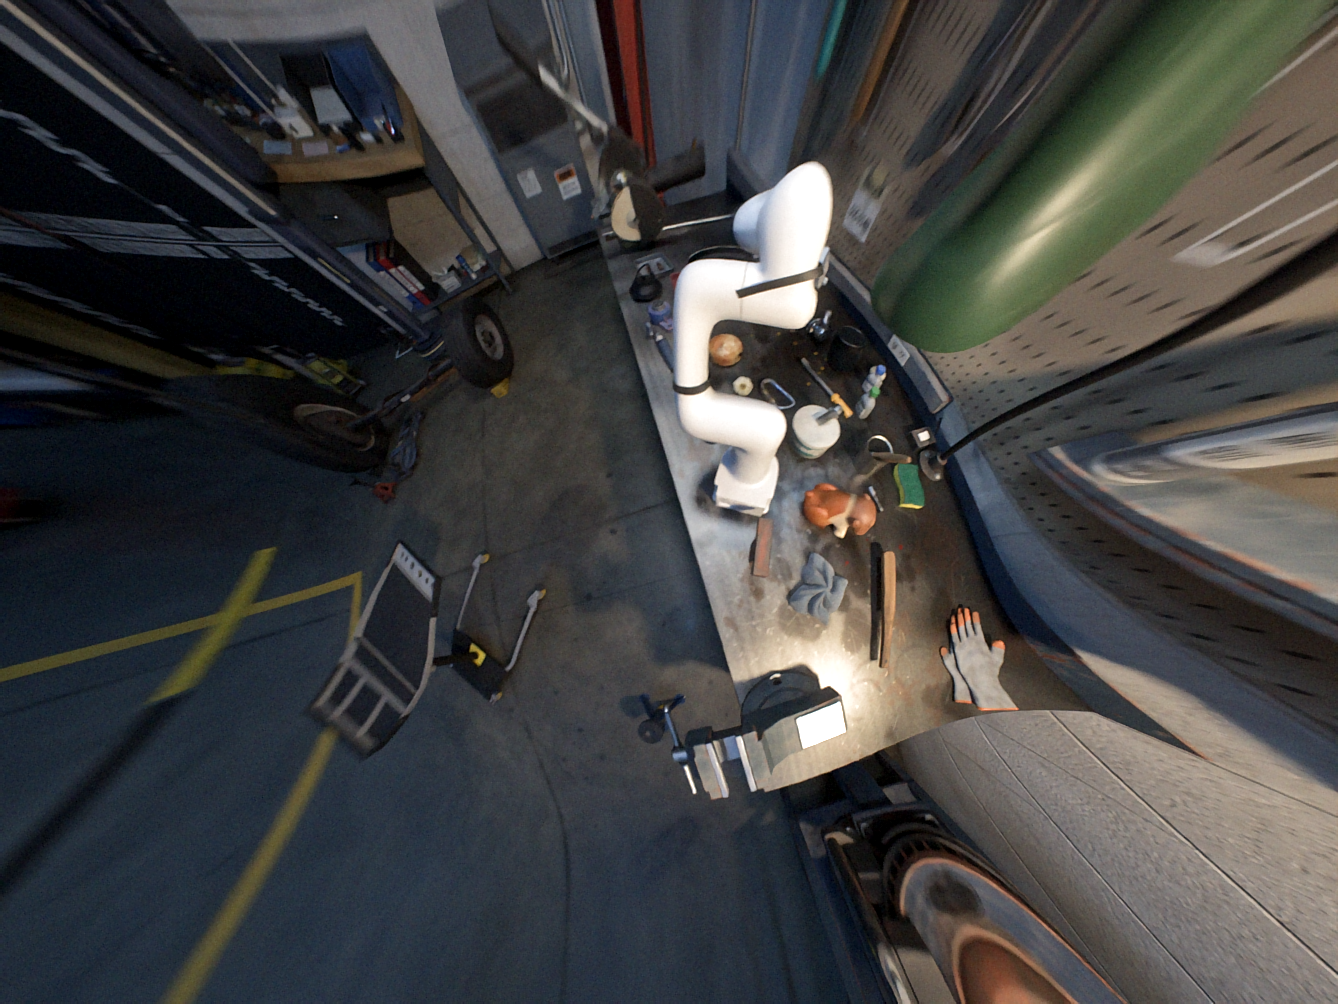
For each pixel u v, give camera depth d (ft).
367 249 6.608
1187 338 0.922
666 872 3.760
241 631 6.291
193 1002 4.521
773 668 1.923
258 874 4.776
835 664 1.862
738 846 3.720
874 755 3.801
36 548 7.655
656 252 3.180
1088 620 1.434
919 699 1.661
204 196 6.685
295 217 5.810
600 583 5.239
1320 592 0.947
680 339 1.134
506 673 4.751
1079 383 1.045
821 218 0.646
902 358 2.024
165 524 7.599
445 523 6.067
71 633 6.788
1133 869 1.869
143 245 7.289
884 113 1.659
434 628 2.950
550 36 4.749
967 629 1.661
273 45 5.602
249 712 5.647
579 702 4.776
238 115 5.582
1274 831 1.427
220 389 4.956
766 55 2.534
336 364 8.434
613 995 3.612
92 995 4.781
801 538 2.106
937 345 0.697
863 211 1.818
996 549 1.673
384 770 4.849
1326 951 1.536
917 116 1.530
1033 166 0.501
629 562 5.258
